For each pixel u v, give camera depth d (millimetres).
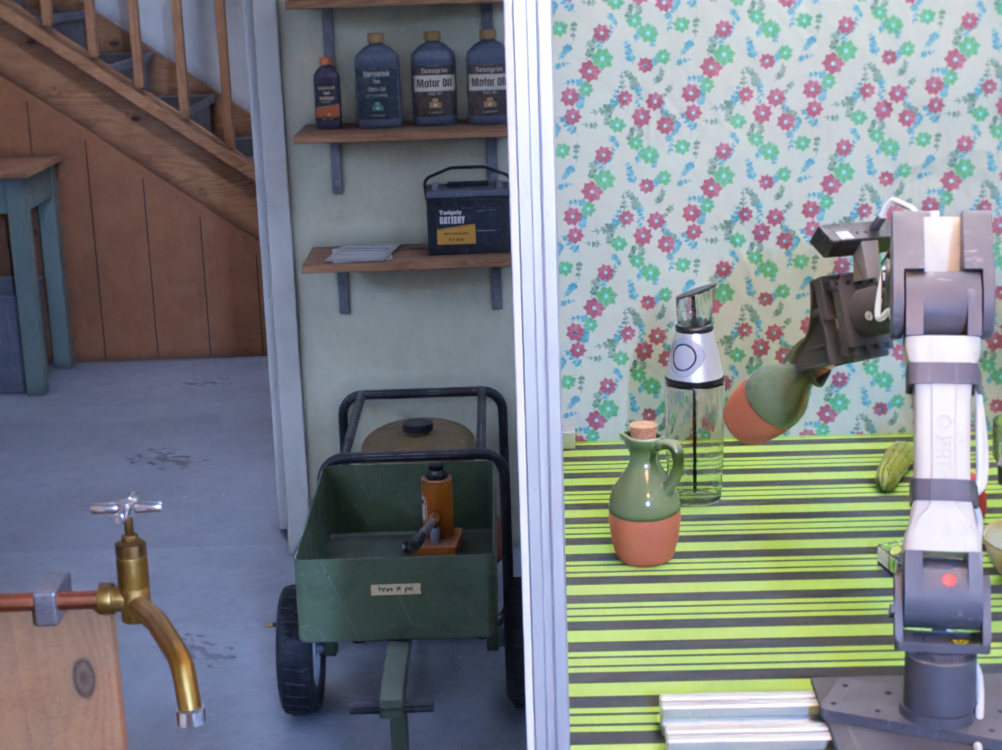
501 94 3865
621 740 1551
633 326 2430
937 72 2330
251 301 6380
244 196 6330
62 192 6271
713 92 2343
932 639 1471
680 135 2359
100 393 5959
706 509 2171
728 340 2433
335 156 4042
